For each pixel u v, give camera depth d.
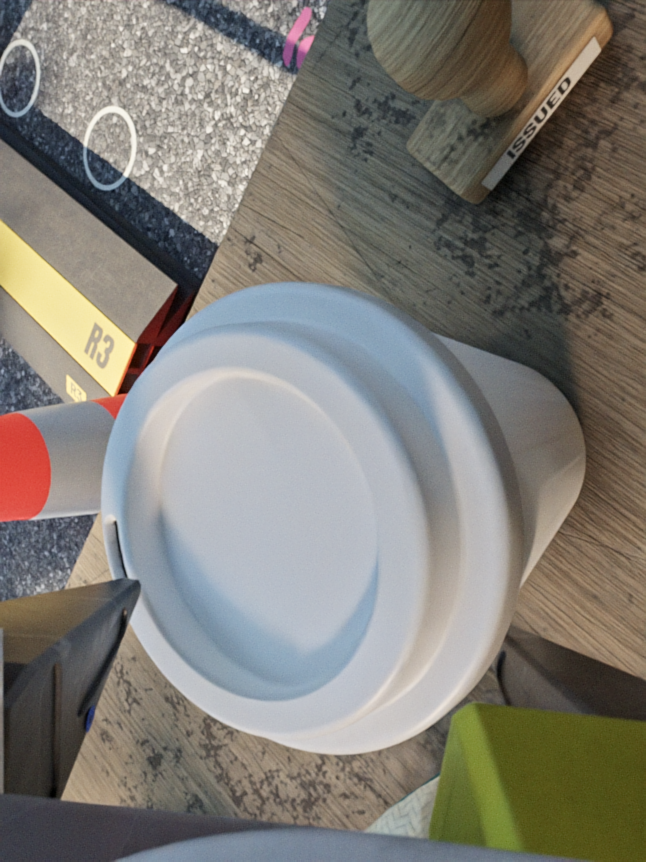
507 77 0.186
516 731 0.050
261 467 0.120
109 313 1.258
